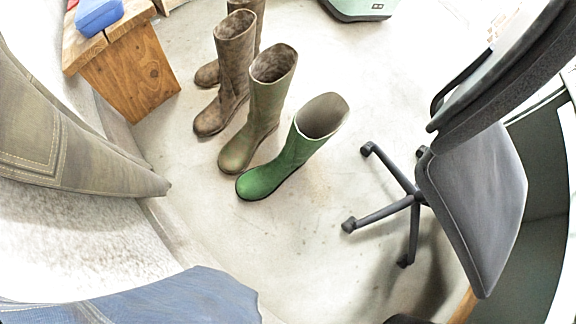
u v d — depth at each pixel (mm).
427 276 629
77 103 357
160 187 345
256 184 638
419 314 554
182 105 753
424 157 322
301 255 623
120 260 215
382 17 1090
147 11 374
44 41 229
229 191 668
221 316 191
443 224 288
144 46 484
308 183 720
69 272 103
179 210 613
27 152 74
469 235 260
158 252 348
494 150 339
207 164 688
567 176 261
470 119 200
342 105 436
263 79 557
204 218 619
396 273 628
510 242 257
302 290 574
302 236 648
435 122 267
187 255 421
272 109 552
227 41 461
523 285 290
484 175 306
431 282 619
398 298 585
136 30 420
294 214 673
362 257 643
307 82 880
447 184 291
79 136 150
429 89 1021
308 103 430
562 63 59
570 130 164
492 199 299
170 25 908
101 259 175
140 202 426
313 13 1086
